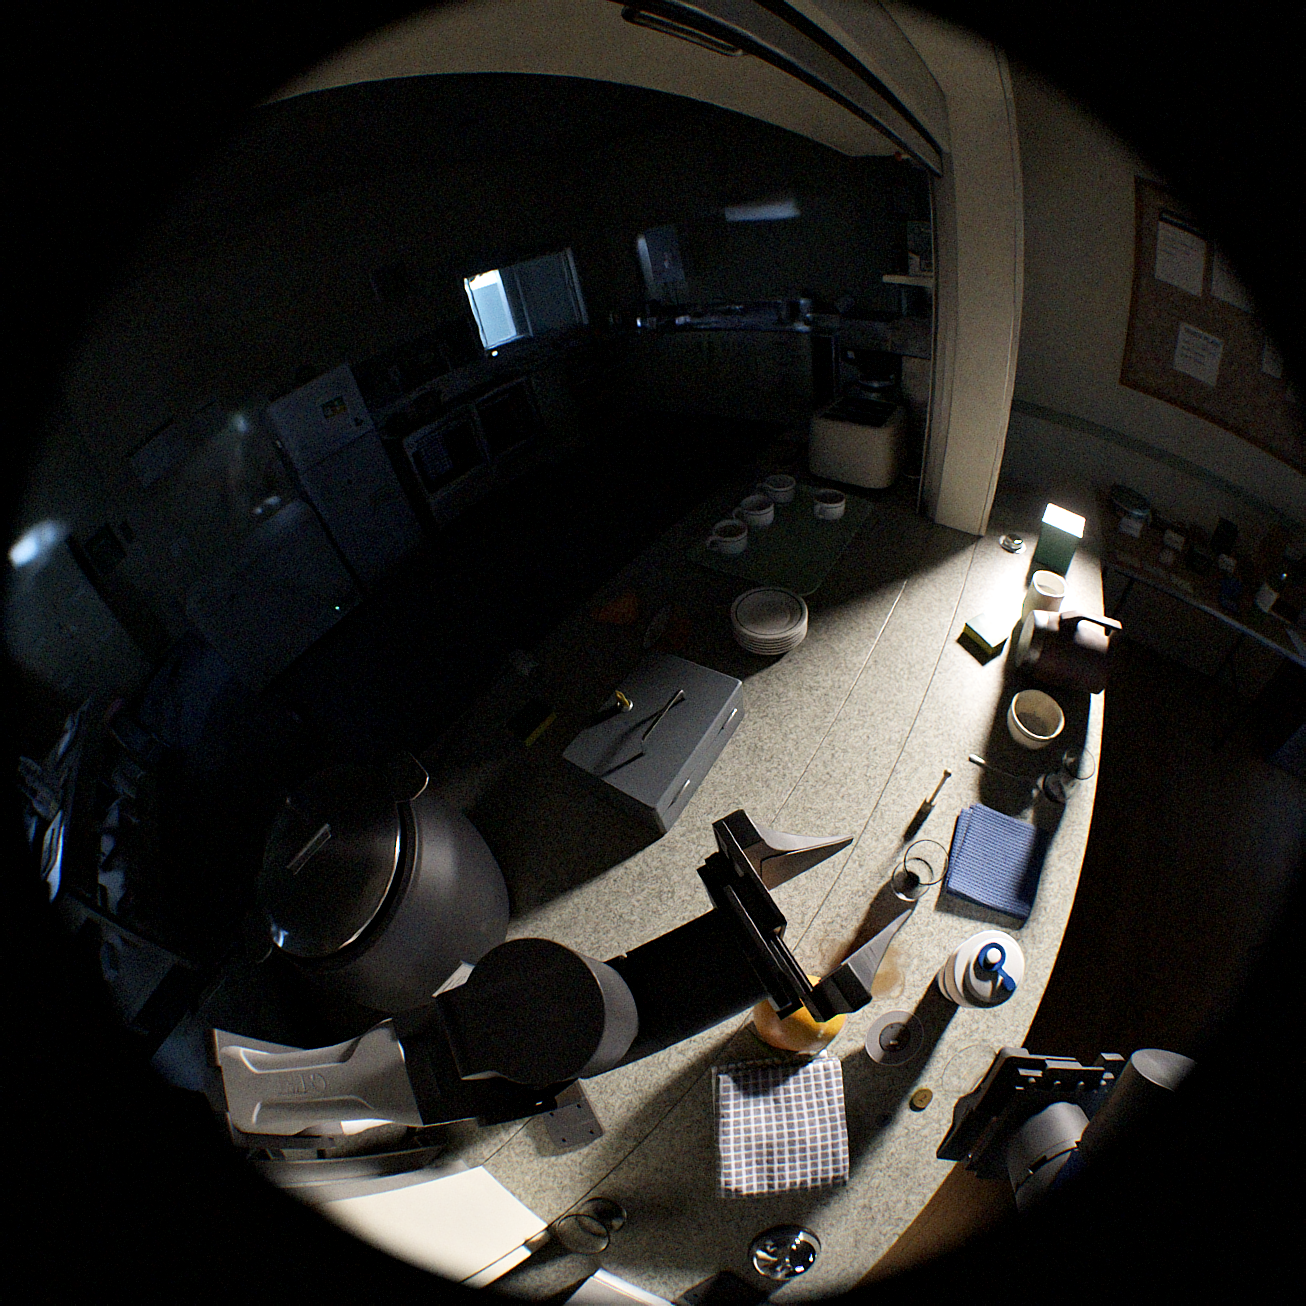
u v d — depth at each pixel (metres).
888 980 0.462
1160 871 0.975
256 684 2.425
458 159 2.362
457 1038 0.121
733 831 0.213
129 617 2.967
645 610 1.035
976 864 0.532
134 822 1.524
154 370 1.511
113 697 2.687
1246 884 0.727
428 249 2.751
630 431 4.344
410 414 3.251
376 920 0.383
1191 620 1.389
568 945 0.566
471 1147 0.345
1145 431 1.170
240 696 2.560
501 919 0.545
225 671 2.843
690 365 4.013
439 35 0.110
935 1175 0.251
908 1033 0.392
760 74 0.267
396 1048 0.159
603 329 4.547
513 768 0.796
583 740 0.706
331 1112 0.125
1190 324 0.755
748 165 2.717
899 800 0.639
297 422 2.168
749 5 0.120
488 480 3.596
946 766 0.658
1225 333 0.649
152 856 1.366
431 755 0.840
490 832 0.710
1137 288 0.838
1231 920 0.683
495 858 0.675
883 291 2.973
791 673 0.847
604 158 3.220
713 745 0.714
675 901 0.596
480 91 1.341
